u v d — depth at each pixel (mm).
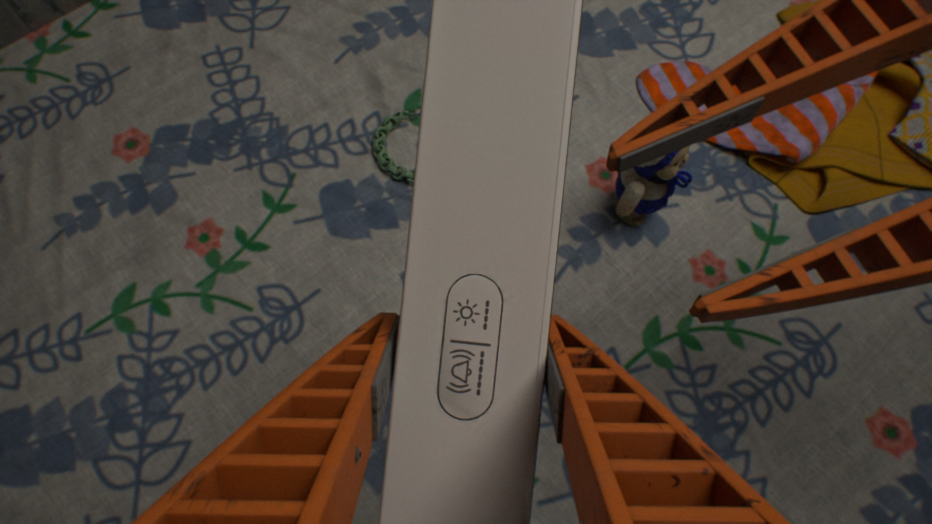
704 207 483
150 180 481
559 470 406
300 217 472
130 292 446
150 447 405
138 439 407
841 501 402
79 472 398
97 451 404
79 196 475
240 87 517
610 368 139
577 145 503
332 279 453
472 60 150
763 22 558
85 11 545
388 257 461
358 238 466
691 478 100
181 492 91
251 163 489
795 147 474
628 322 446
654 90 517
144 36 536
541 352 148
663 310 450
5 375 421
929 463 413
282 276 453
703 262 465
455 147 150
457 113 150
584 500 106
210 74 522
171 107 508
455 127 150
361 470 119
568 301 451
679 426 113
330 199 479
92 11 545
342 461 101
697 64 529
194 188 480
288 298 447
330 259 459
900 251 172
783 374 434
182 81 518
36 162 485
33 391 417
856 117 500
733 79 205
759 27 555
